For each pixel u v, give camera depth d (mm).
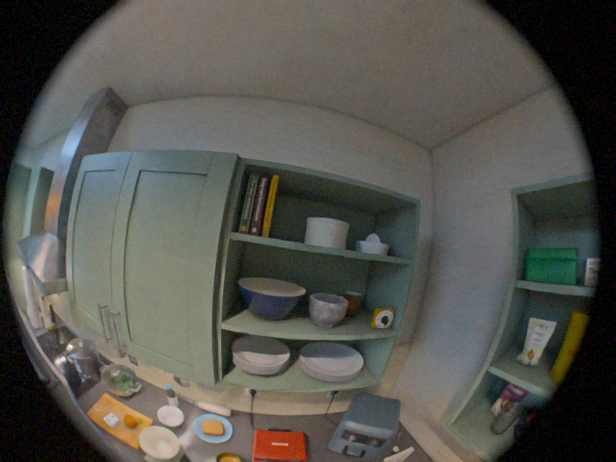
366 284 806
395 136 893
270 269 745
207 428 450
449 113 562
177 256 411
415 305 871
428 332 755
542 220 231
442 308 716
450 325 626
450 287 701
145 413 356
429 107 591
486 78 249
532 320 162
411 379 719
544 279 129
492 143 454
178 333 398
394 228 670
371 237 607
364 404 580
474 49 169
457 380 435
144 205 397
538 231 250
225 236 455
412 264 535
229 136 754
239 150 760
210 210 422
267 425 608
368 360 619
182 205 418
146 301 386
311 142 812
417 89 516
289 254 759
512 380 108
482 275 521
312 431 595
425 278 886
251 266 734
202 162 421
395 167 879
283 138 793
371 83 578
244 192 544
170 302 400
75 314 291
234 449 382
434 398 496
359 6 213
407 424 535
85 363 303
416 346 803
